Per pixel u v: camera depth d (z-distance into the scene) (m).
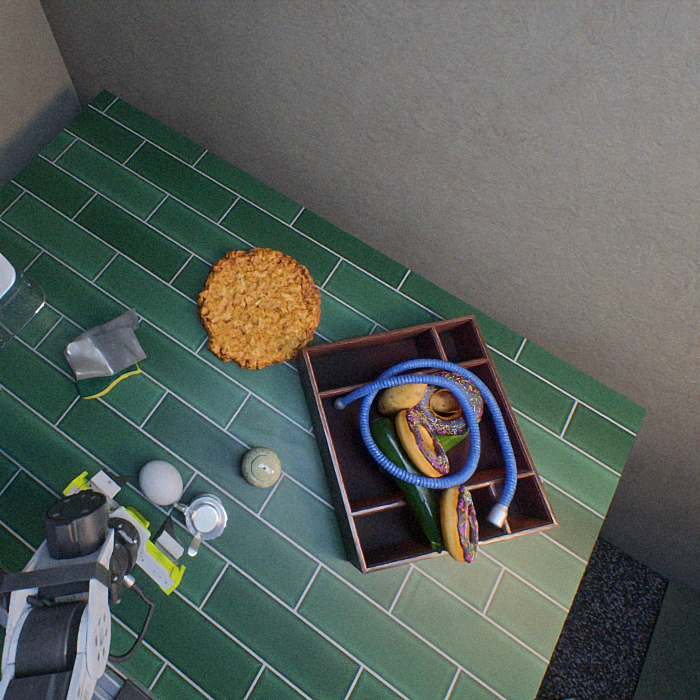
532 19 0.390
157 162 0.790
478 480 0.577
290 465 0.632
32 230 0.744
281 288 0.695
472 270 0.712
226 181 0.780
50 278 0.717
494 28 0.413
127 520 0.456
